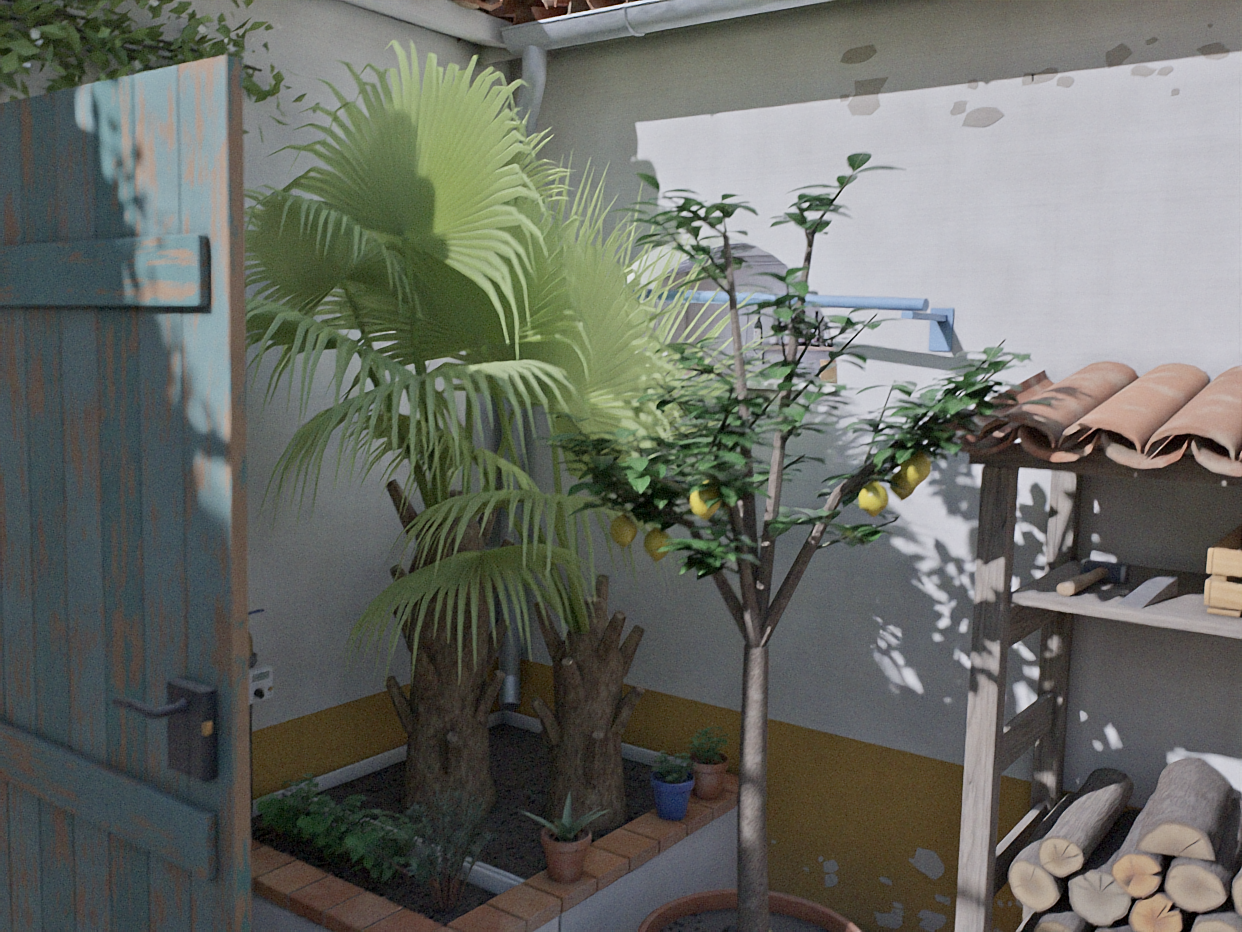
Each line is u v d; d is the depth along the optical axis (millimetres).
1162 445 2144
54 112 2013
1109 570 2479
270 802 2863
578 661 3073
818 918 2647
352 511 3349
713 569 2251
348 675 3387
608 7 3137
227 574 1801
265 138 3008
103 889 2096
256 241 2826
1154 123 2621
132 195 1885
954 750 3008
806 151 3141
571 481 3715
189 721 1843
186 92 1777
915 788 3080
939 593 3003
